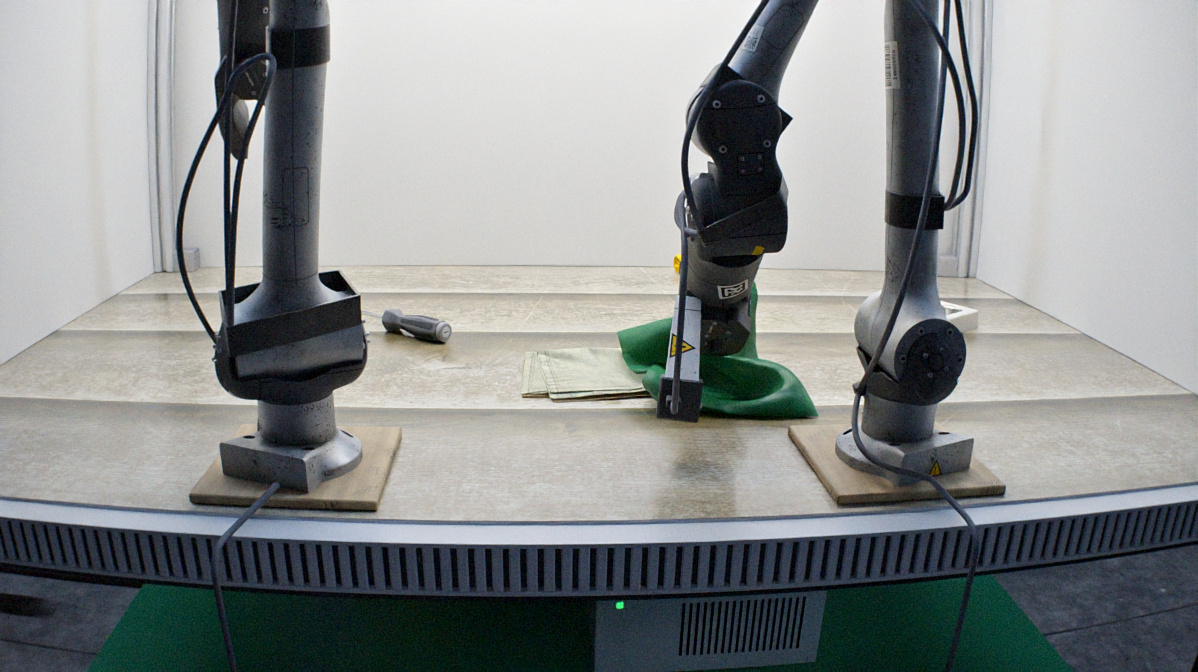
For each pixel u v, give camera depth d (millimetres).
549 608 1399
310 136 630
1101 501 705
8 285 970
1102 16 1142
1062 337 1221
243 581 636
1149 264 1076
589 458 789
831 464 763
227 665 1176
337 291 748
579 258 1581
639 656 1229
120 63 1272
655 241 1585
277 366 680
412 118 1493
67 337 1079
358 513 668
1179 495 707
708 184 694
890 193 716
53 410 825
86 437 766
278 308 672
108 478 687
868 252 1623
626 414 895
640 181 1555
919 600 1418
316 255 680
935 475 736
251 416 848
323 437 715
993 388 993
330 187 1510
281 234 651
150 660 1157
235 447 687
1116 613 1727
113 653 1156
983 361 1096
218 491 666
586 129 1524
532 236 1564
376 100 1479
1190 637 1598
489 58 1479
